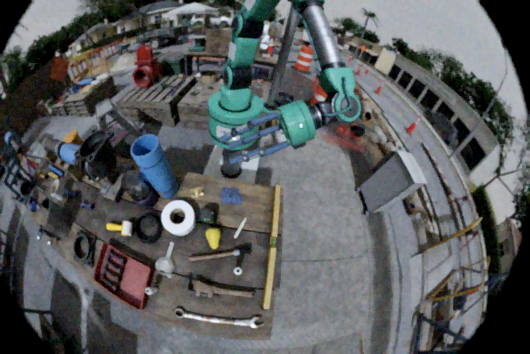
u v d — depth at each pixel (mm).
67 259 306
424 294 818
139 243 536
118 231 533
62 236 344
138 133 1614
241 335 377
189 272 520
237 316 434
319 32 262
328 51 273
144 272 460
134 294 379
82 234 413
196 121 2039
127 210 611
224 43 2006
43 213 340
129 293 373
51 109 1612
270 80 3044
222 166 1452
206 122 2045
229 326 399
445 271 951
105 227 502
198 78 2682
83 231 450
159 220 618
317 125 330
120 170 686
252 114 822
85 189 588
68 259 310
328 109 309
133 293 380
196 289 460
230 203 755
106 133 451
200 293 455
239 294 487
